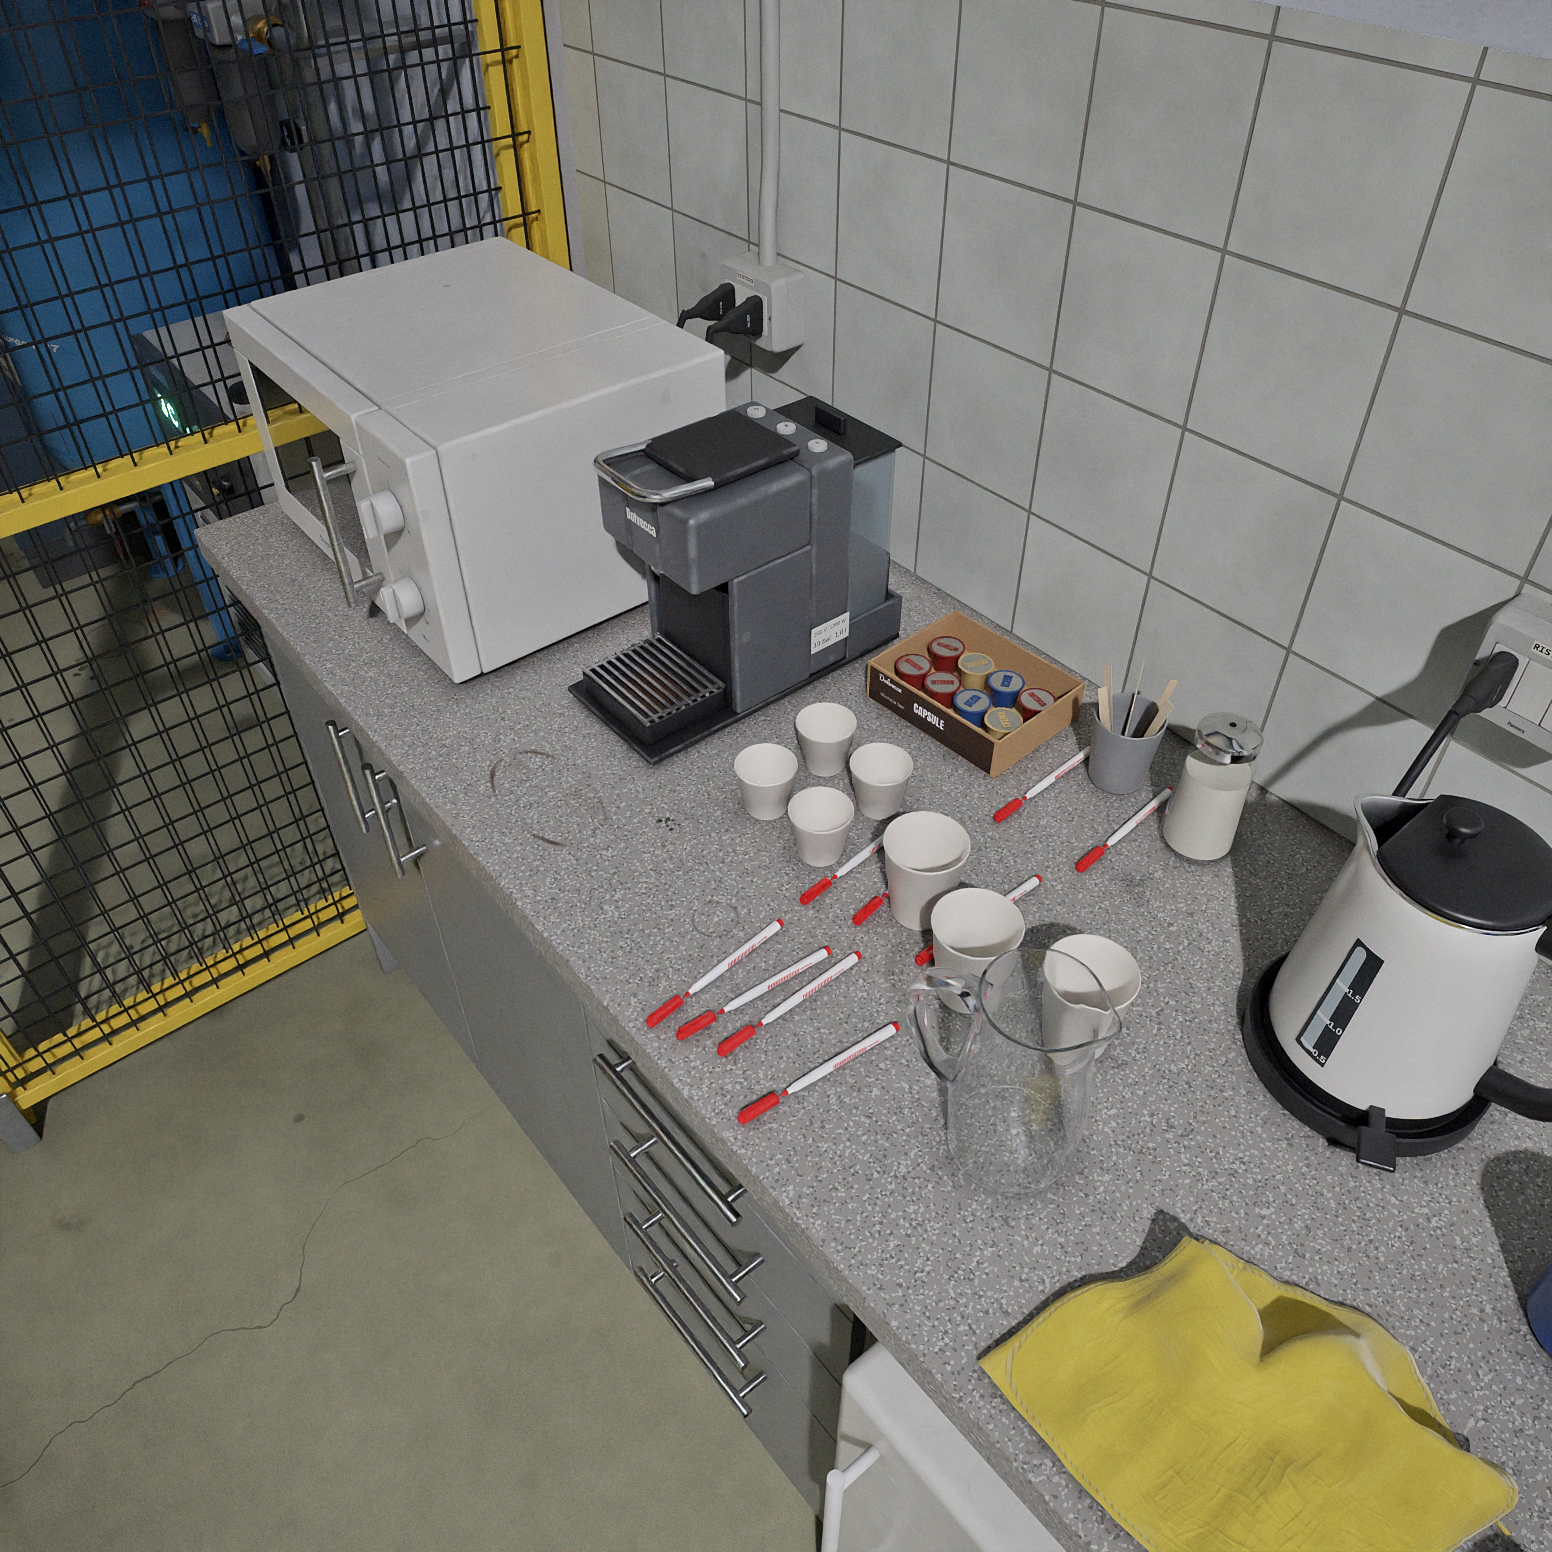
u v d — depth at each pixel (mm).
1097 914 1022
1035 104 1005
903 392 1287
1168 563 1109
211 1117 1896
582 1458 1527
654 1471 1516
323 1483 1503
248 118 1722
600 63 1447
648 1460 1525
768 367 1452
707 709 1187
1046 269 1071
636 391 1184
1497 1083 820
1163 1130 870
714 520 1035
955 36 1036
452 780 1150
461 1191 1804
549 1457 1528
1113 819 1106
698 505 1036
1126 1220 819
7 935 2173
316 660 1291
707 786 1142
